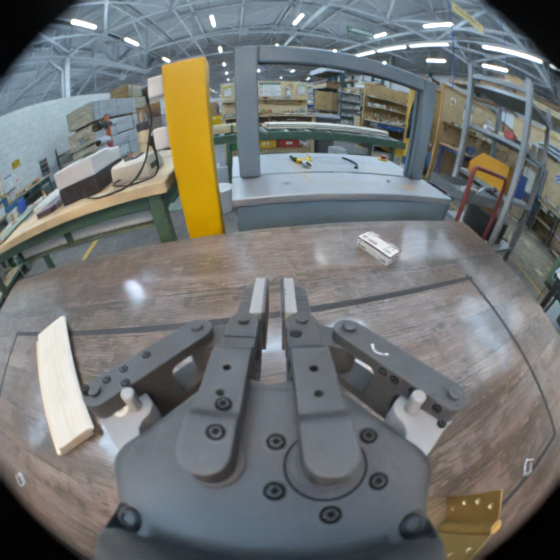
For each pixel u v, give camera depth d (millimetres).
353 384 83
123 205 606
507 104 639
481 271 494
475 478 146
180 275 480
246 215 712
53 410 195
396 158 4905
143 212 695
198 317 397
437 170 3107
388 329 375
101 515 103
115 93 5436
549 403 168
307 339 80
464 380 282
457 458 186
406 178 911
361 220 803
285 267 498
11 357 247
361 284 459
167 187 587
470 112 878
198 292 443
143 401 58
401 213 807
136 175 592
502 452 157
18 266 1432
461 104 2242
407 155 871
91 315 385
